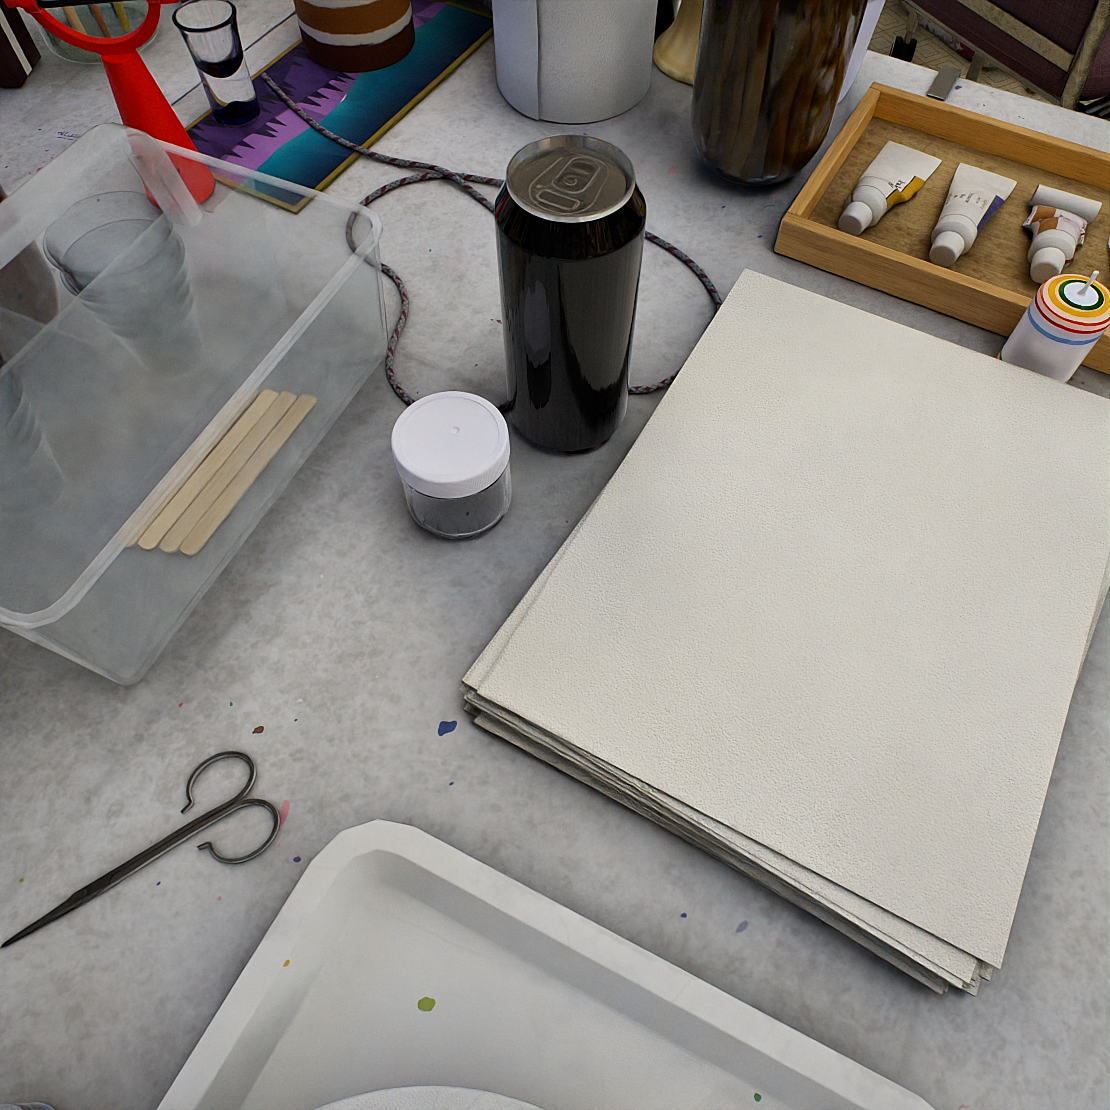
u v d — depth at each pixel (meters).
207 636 0.421
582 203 0.359
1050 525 0.426
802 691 0.381
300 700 0.405
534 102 0.618
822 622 0.399
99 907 0.359
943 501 0.433
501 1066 0.327
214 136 0.615
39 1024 0.337
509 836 0.374
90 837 0.373
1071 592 0.407
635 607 0.402
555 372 0.418
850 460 0.445
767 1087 0.320
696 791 0.359
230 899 0.361
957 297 0.518
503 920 0.341
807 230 0.535
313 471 0.471
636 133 0.623
